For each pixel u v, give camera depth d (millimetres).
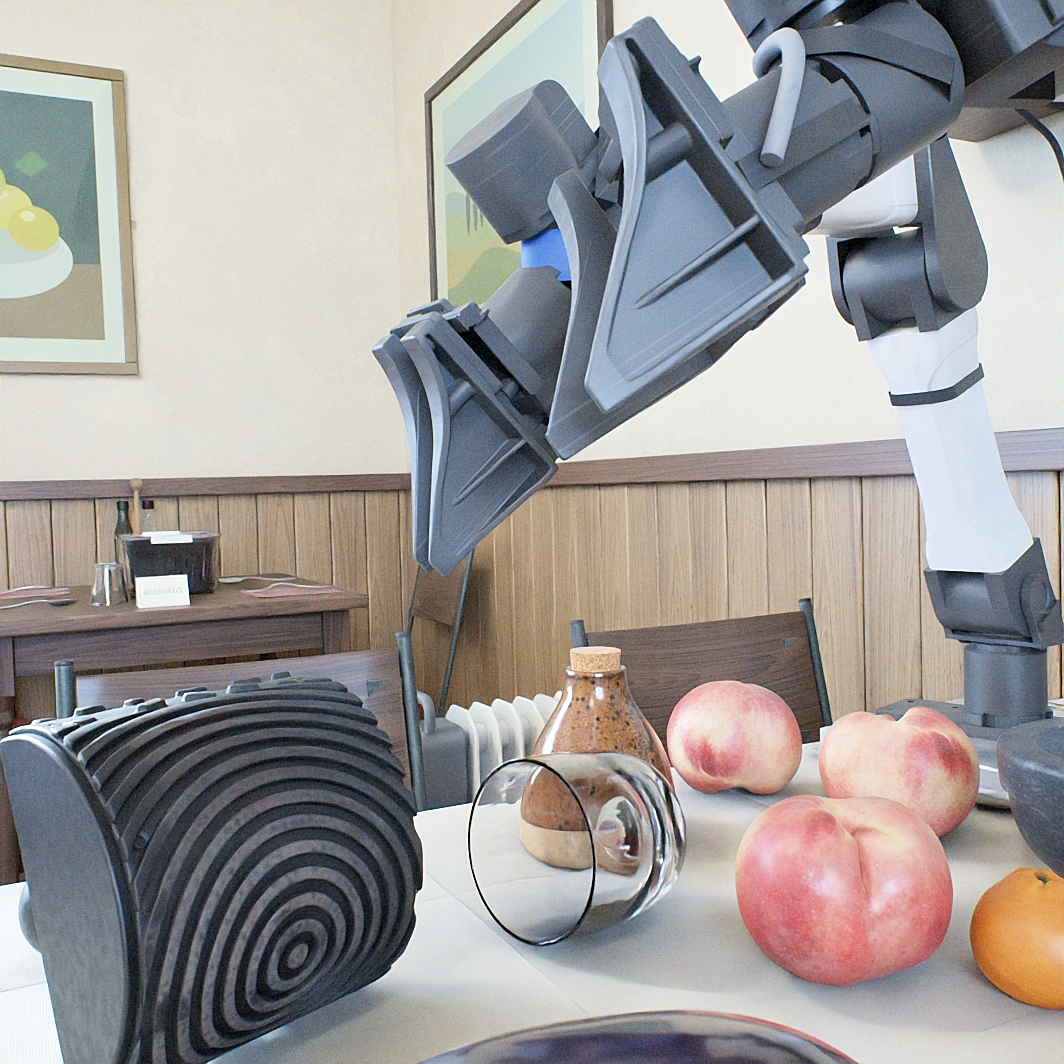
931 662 1436
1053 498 1259
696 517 1907
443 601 2795
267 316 3057
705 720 734
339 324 3155
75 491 2813
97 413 2853
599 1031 275
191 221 2956
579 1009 458
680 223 356
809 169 389
